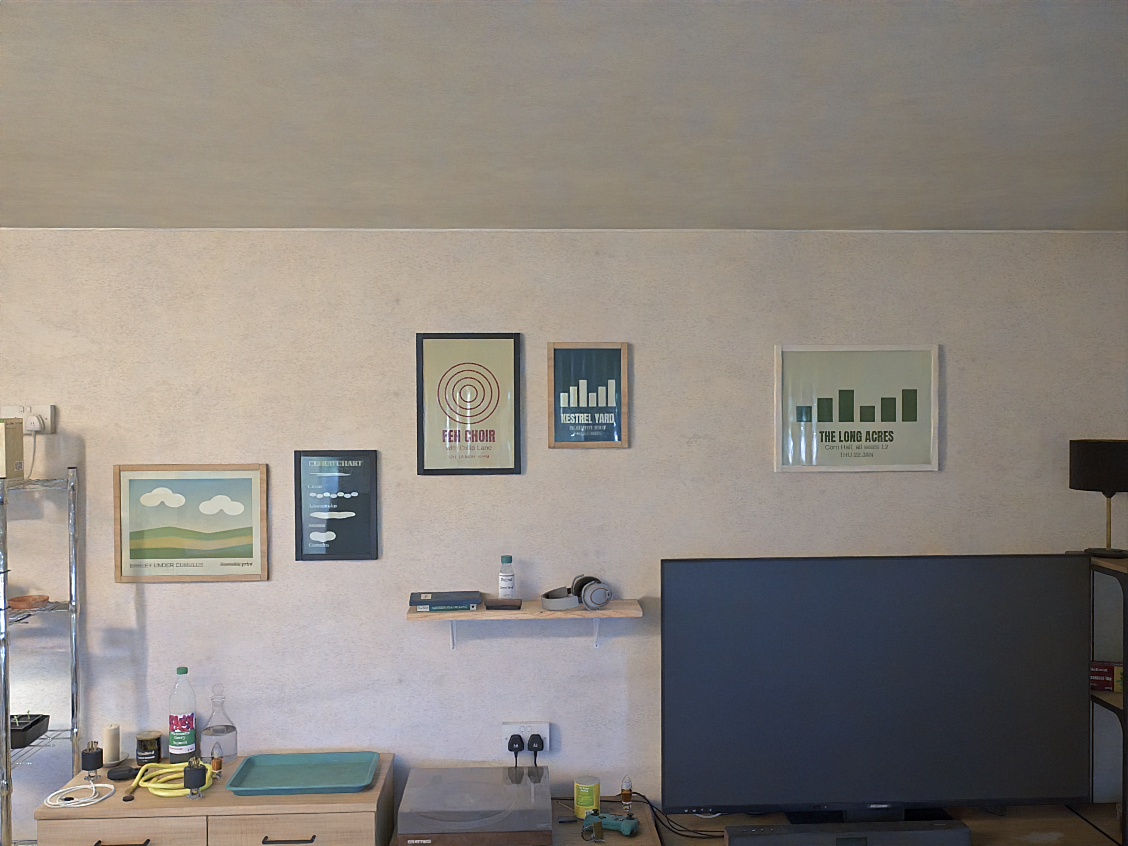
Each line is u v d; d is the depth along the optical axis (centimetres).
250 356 318.2
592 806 303.2
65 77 169.8
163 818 277.9
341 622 321.0
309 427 319.5
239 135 207.1
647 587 325.5
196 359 317.4
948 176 248.7
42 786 317.5
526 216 299.2
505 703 324.0
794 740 305.5
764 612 304.4
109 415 316.5
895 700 306.7
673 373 324.6
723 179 250.7
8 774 270.7
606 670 325.3
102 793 288.0
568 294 322.6
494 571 323.0
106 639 317.6
